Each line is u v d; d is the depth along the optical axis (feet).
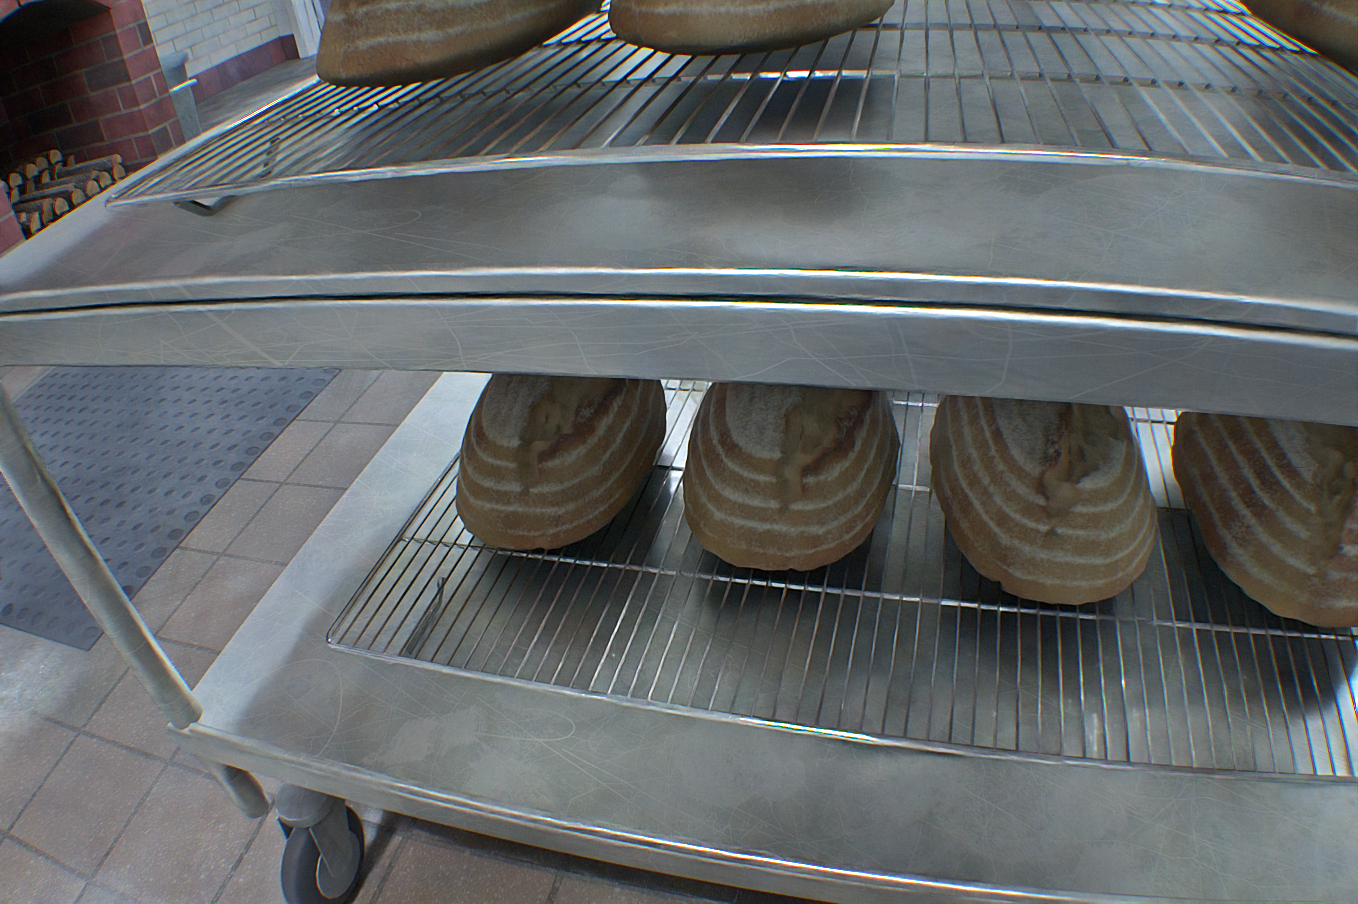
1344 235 0.805
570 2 1.519
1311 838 1.313
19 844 2.534
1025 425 1.793
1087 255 0.806
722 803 1.591
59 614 3.427
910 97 1.283
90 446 4.539
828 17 1.214
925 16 1.479
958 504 1.868
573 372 0.907
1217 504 1.747
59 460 4.473
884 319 0.775
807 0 1.192
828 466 1.833
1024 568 1.707
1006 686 1.706
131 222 1.350
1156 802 1.446
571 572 2.131
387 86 1.469
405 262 0.986
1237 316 0.673
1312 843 1.305
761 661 1.845
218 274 0.967
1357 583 1.488
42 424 4.861
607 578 2.100
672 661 1.876
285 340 0.989
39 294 1.068
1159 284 0.687
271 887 2.392
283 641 2.055
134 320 1.040
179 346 1.046
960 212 0.913
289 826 2.214
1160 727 1.567
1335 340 0.660
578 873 2.359
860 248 0.865
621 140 1.250
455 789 1.679
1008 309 0.745
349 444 4.228
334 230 1.115
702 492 1.944
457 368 0.946
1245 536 1.651
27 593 3.568
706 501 1.925
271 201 1.277
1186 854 1.354
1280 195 0.896
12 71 6.866
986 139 1.098
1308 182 0.794
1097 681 1.678
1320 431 1.669
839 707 1.727
